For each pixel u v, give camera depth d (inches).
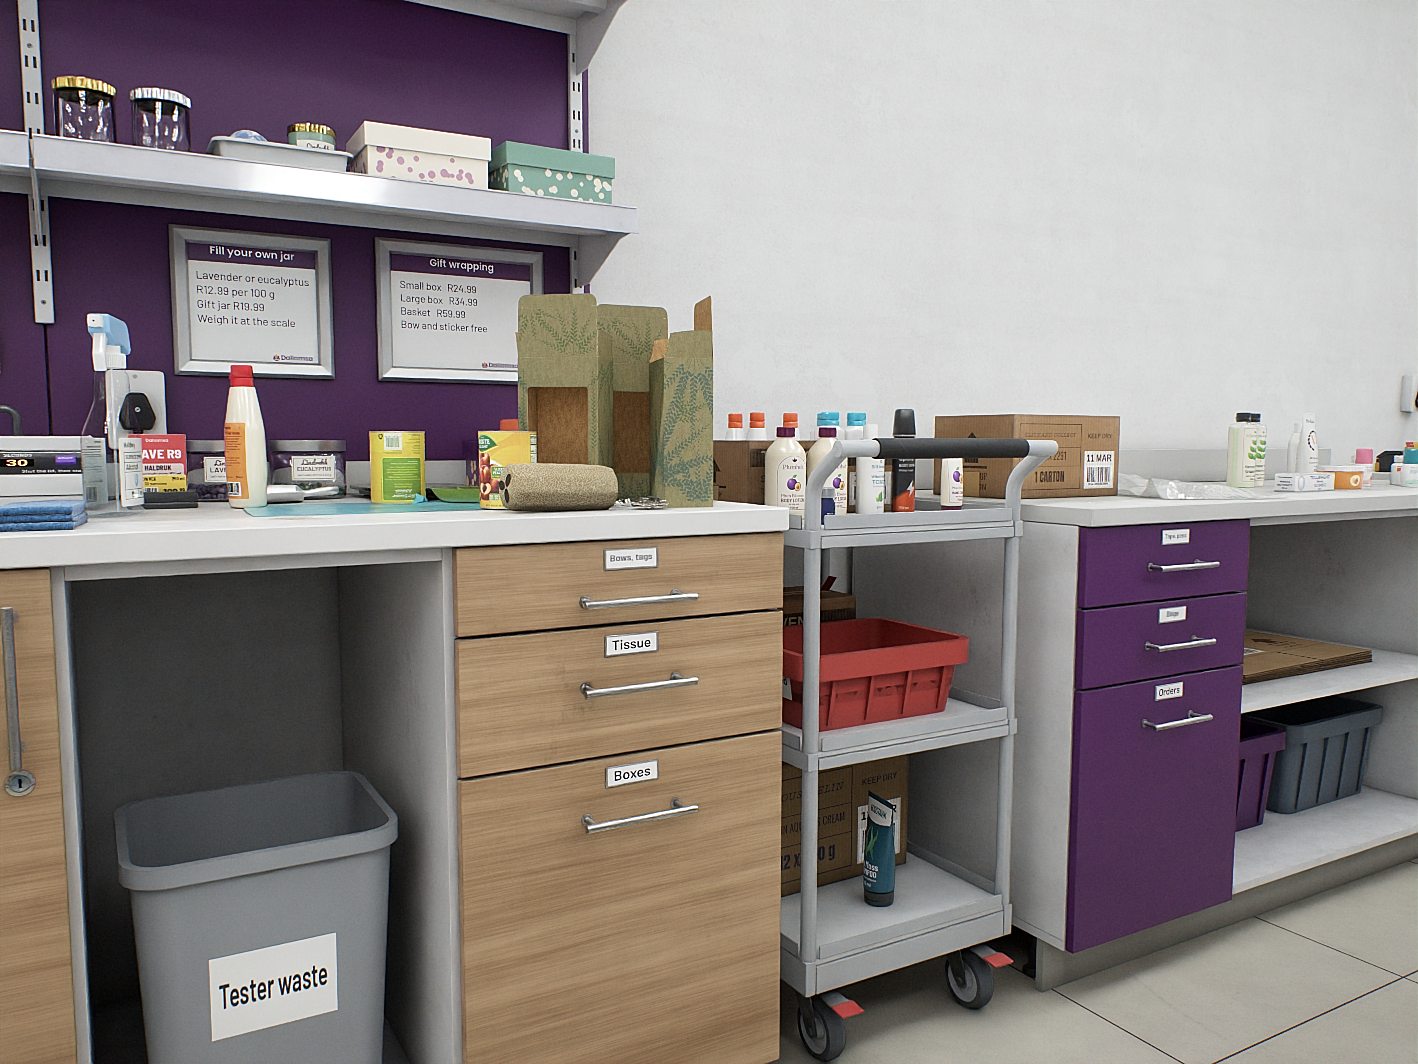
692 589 56.01
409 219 71.78
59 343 62.92
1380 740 106.81
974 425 83.55
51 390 62.91
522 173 66.92
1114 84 105.90
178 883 47.27
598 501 55.05
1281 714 113.76
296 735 70.58
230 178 57.47
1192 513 75.88
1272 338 121.86
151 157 55.65
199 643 67.21
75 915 43.62
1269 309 121.16
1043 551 74.49
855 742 66.04
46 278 61.94
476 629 50.33
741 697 58.08
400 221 71.50
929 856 81.16
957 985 75.51
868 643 81.50
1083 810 73.27
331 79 69.20
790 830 74.77
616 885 55.16
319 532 46.04
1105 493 85.68
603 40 78.95
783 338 88.89
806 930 65.55
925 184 95.06
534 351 58.33
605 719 54.08
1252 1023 72.67
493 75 74.42
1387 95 129.32
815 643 63.96
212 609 67.43
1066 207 103.96
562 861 53.52
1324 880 93.89
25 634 41.33
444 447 74.79
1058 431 82.46
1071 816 73.49
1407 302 135.10
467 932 51.31
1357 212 128.16
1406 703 104.54
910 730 68.21
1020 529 71.65
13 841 41.68
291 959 50.52
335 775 60.55
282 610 69.52
